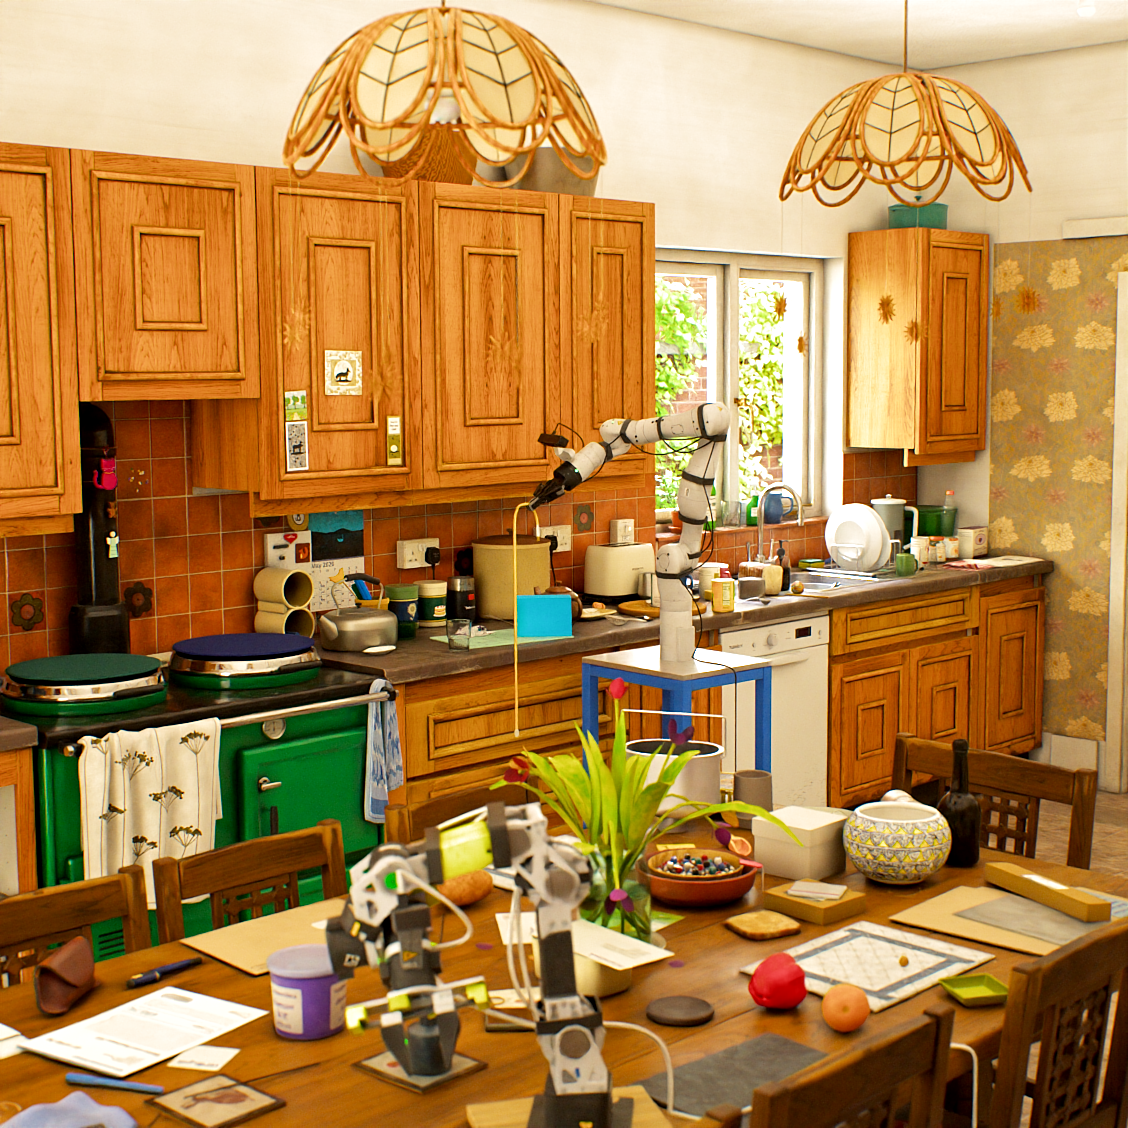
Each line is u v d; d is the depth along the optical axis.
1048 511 7.101
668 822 3.595
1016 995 2.430
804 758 6.048
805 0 5.927
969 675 6.745
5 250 4.113
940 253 6.922
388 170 5.162
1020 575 6.922
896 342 6.939
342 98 2.300
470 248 5.145
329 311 4.805
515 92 2.295
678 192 6.313
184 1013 2.601
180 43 4.810
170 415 4.862
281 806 4.379
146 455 4.816
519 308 5.303
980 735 6.840
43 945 2.826
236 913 3.088
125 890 2.931
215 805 4.170
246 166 4.578
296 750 4.395
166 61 4.783
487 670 4.984
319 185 4.750
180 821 4.102
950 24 6.360
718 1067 2.375
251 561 5.090
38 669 4.226
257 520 5.095
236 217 4.560
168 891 2.985
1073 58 6.865
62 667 4.252
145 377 4.400
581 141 2.361
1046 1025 2.519
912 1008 2.604
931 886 3.213
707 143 6.407
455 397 5.155
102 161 4.280
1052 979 2.475
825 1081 2.090
